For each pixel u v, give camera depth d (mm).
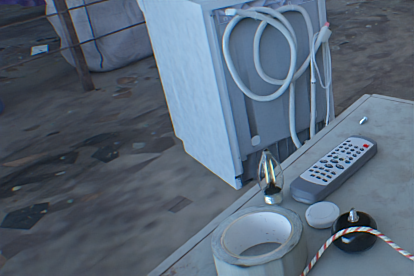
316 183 684
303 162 773
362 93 3171
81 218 2106
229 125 2106
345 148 763
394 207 667
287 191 706
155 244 1950
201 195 2232
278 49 2171
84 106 3099
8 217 2121
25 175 2414
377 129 862
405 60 3676
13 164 2503
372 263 575
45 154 2585
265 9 2026
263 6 2052
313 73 2338
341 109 2974
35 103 3157
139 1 2255
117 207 2168
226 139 2133
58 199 2231
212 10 1889
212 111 2130
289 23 2105
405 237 614
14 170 2457
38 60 3870
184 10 1958
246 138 2198
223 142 2169
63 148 2639
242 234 589
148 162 2493
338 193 698
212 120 2174
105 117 2949
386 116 905
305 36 2259
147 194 2249
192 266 578
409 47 3929
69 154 2581
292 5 2130
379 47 3946
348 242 574
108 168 2452
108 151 2593
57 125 2878
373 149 776
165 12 2100
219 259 522
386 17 4698
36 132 2807
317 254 572
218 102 2050
